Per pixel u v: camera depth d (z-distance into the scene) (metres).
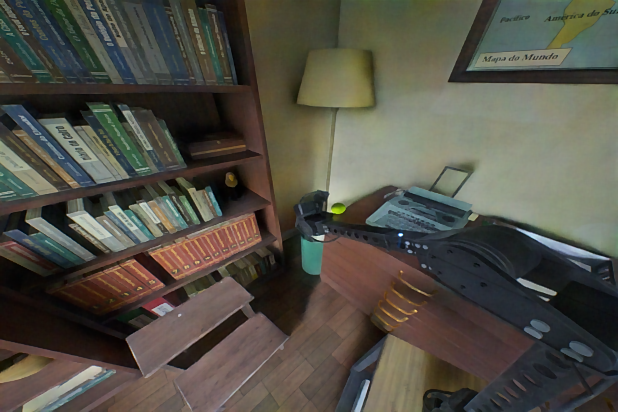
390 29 0.888
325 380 0.962
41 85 0.384
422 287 0.738
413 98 0.964
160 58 0.483
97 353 0.738
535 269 0.206
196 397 0.746
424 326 0.851
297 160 1.374
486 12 0.670
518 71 0.688
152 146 0.573
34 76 0.390
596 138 0.663
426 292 0.737
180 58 0.505
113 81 0.459
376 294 0.984
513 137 0.797
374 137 1.208
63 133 0.455
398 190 0.973
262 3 0.778
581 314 0.154
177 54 0.498
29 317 0.594
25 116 0.408
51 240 0.548
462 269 0.193
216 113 0.870
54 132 0.446
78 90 0.415
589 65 0.598
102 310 0.762
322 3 0.916
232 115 0.797
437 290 0.694
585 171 0.715
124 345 0.915
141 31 0.441
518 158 0.818
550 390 0.188
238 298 0.864
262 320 0.993
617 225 0.729
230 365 0.833
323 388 0.937
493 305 0.179
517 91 0.728
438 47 0.812
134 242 0.700
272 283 1.422
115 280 0.724
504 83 0.739
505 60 0.703
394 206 0.905
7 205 0.444
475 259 0.178
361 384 0.838
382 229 0.351
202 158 0.737
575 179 0.741
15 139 0.417
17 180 0.449
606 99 0.614
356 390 0.837
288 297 1.331
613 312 0.154
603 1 0.536
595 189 0.721
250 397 0.905
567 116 0.680
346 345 1.093
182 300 1.209
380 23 0.902
